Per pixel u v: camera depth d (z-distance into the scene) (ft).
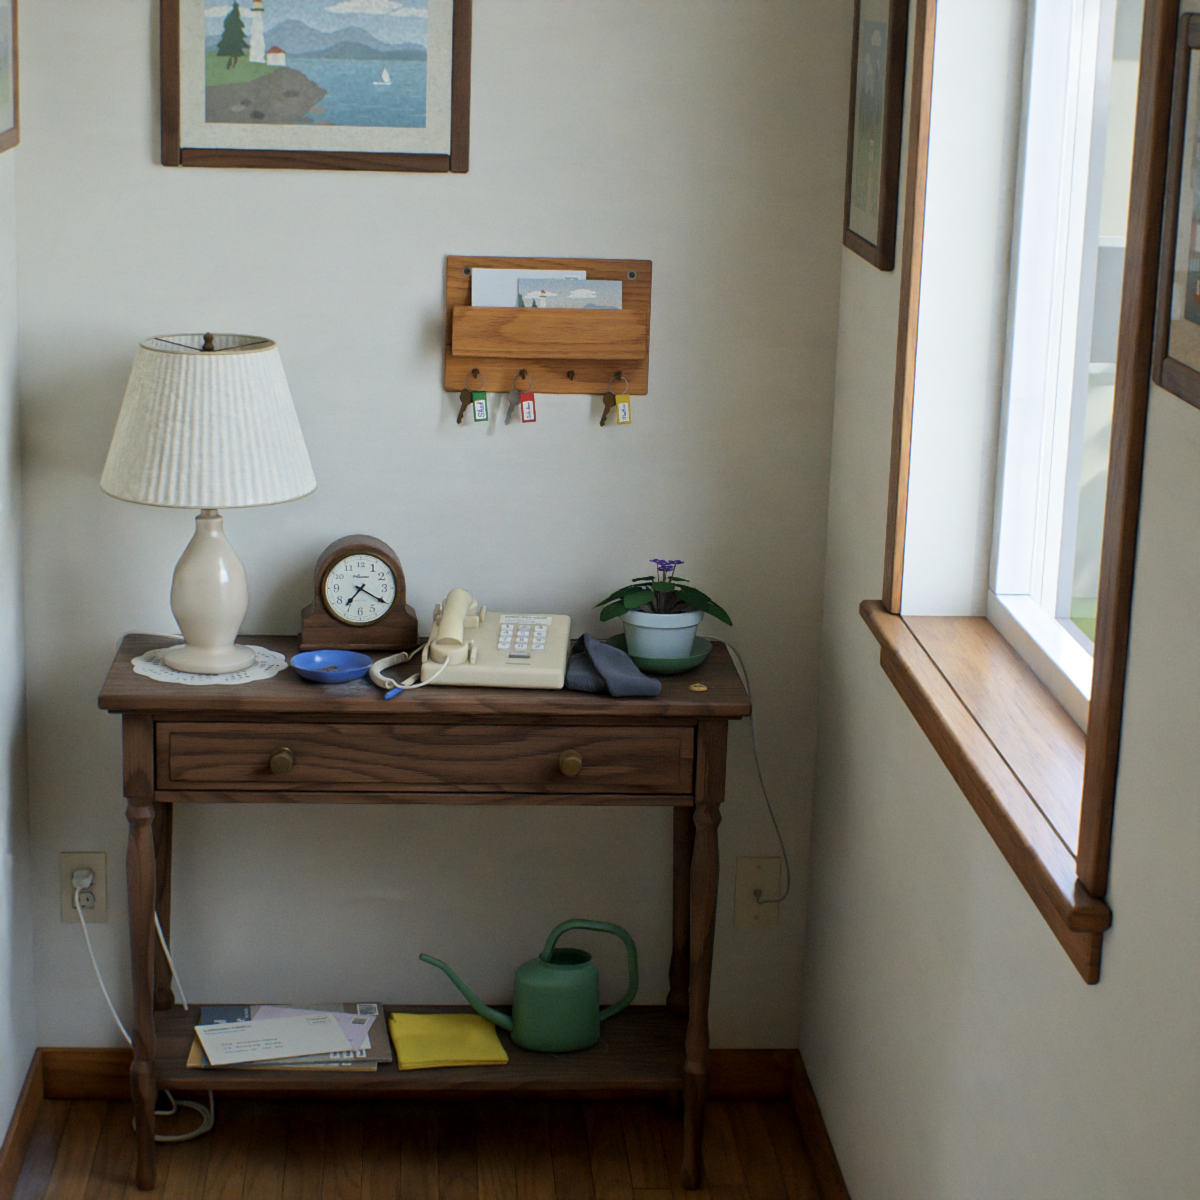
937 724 9.259
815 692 12.783
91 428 12.210
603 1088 12.109
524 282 12.113
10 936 12.088
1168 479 6.903
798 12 11.962
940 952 9.773
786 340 12.339
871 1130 11.157
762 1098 13.262
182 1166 12.328
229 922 12.866
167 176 11.946
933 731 9.759
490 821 12.830
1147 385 7.090
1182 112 6.591
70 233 11.979
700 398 12.379
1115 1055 7.334
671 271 12.219
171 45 11.733
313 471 12.335
